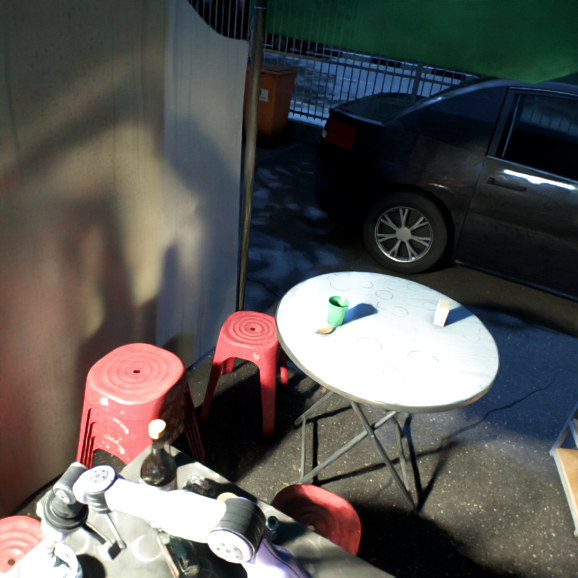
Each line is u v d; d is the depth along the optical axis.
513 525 1.980
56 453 1.865
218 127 2.058
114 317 1.908
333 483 2.073
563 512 2.047
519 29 1.659
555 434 2.456
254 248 3.835
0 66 1.181
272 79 5.769
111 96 1.555
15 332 1.515
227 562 1.000
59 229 1.526
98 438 1.621
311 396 2.497
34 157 1.372
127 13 1.480
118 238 1.793
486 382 1.585
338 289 1.980
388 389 1.503
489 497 2.094
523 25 1.647
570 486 2.092
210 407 2.358
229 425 2.277
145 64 1.616
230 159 2.227
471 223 3.303
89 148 1.539
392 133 3.377
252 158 2.348
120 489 0.667
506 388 2.727
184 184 2.000
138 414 1.498
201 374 2.546
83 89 1.444
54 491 0.687
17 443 1.681
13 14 1.158
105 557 0.736
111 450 1.610
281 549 0.671
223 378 2.538
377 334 1.743
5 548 1.224
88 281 1.709
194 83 1.847
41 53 1.280
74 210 1.555
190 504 0.644
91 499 0.665
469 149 3.180
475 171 3.188
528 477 2.206
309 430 2.305
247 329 2.173
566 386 2.797
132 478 1.143
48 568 0.863
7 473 1.676
